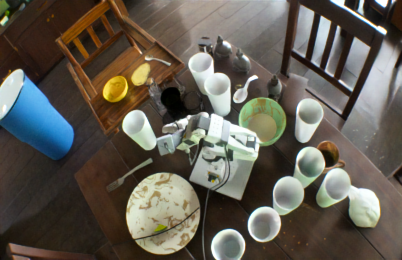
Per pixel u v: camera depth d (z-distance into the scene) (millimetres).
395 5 1492
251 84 899
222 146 603
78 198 1662
